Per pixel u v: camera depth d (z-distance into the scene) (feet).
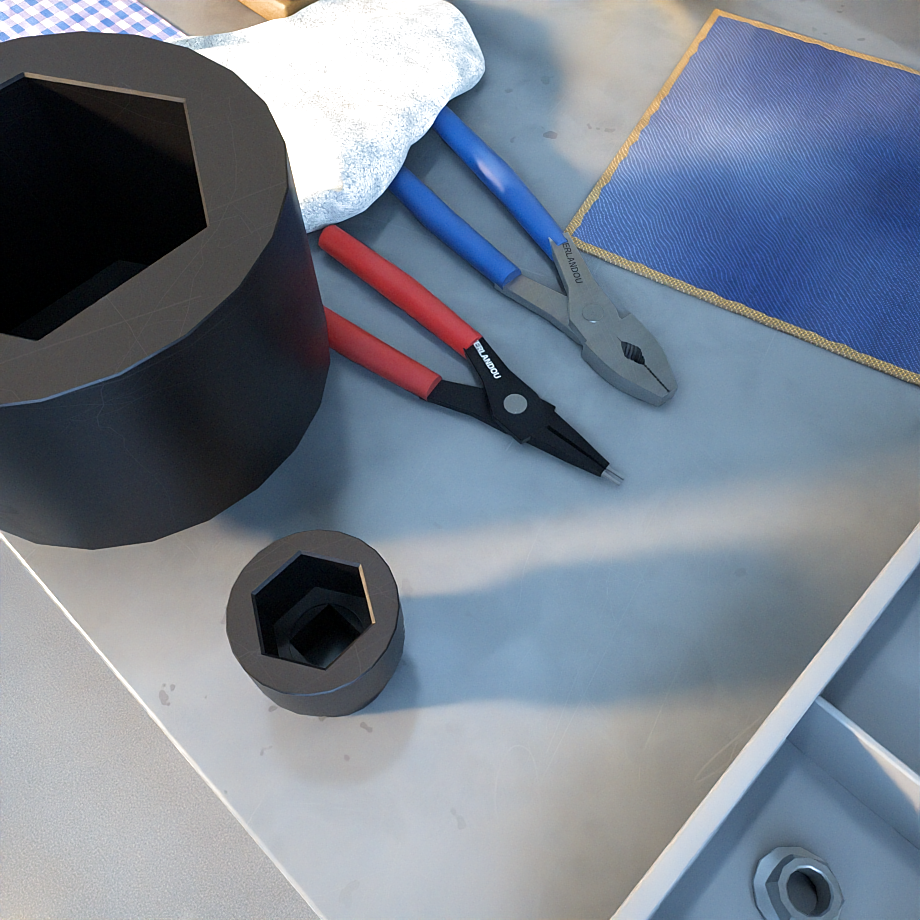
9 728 3.929
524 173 1.433
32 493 0.880
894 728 0.975
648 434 1.181
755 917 0.884
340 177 1.273
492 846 0.929
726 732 0.985
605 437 1.180
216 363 0.838
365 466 1.162
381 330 1.275
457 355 1.251
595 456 1.142
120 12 1.656
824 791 0.943
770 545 1.098
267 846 0.932
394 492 1.142
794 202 1.386
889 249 1.334
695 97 1.513
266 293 0.860
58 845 3.684
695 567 1.084
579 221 1.371
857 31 1.606
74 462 0.838
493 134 1.480
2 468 0.835
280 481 1.152
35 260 1.123
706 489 1.139
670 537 1.105
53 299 1.183
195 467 0.929
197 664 1.031
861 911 0.886
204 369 0.827
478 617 1.056
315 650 1.038
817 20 1.624
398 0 1.631
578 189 1.413
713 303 1.289
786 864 0.868
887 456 1.160
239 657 0.849
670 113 1.494
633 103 1.515
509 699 1.006
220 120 0.920
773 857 0.902
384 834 0.936
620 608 1.059
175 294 0.803
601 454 1.167
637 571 1.083
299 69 1.426
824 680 0.849
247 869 3.630
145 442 0.852
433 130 1.487
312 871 0.919
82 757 3.862
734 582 1.074
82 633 1.054
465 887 0.910
